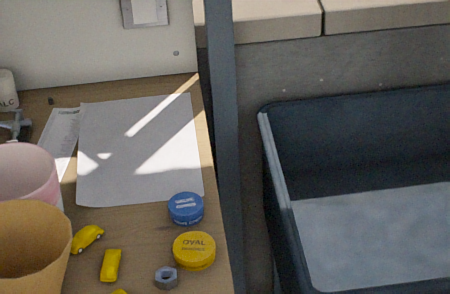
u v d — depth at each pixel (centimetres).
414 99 161.3
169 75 152.2
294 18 149.6
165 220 120.8
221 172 164.5
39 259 111.5
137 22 141.5
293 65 157.6
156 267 113.3
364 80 162.1
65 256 100.5
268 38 151.9
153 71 151.2
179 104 144.3
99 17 142.1
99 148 135.4
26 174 121.6
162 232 118.8
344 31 153.0
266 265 196.7
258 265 196.3
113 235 118.8
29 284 97.8
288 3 152.4
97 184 128.0
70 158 133.8
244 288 190.1
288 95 162.4
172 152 133.6
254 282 200.5
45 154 116.4
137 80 151.4
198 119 140.6
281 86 160.7
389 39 156.1
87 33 144.0
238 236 177.8
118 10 141.7
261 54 155.0
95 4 140.3
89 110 144.3
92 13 141.4
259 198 181.0
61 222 106.2
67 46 145.3
